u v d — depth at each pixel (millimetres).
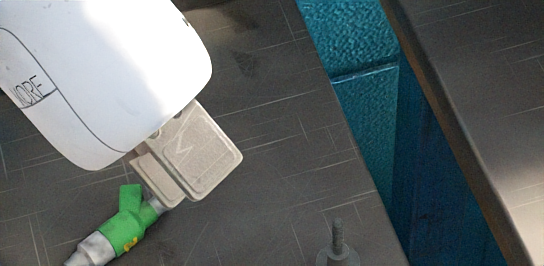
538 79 755
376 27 1018
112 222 741
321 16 988
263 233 757
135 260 749
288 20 857
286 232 756
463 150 745
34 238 761
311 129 801
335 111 809
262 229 758
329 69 1042
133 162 390
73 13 340
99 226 744
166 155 365
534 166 717
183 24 360
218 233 758
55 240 759
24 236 762
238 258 747
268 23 856
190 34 360
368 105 1097
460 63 764
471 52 769
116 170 788
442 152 982
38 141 804
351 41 1022
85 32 341
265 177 781
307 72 829
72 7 340
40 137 806
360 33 1018
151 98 345
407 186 1033
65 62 344
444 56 768
